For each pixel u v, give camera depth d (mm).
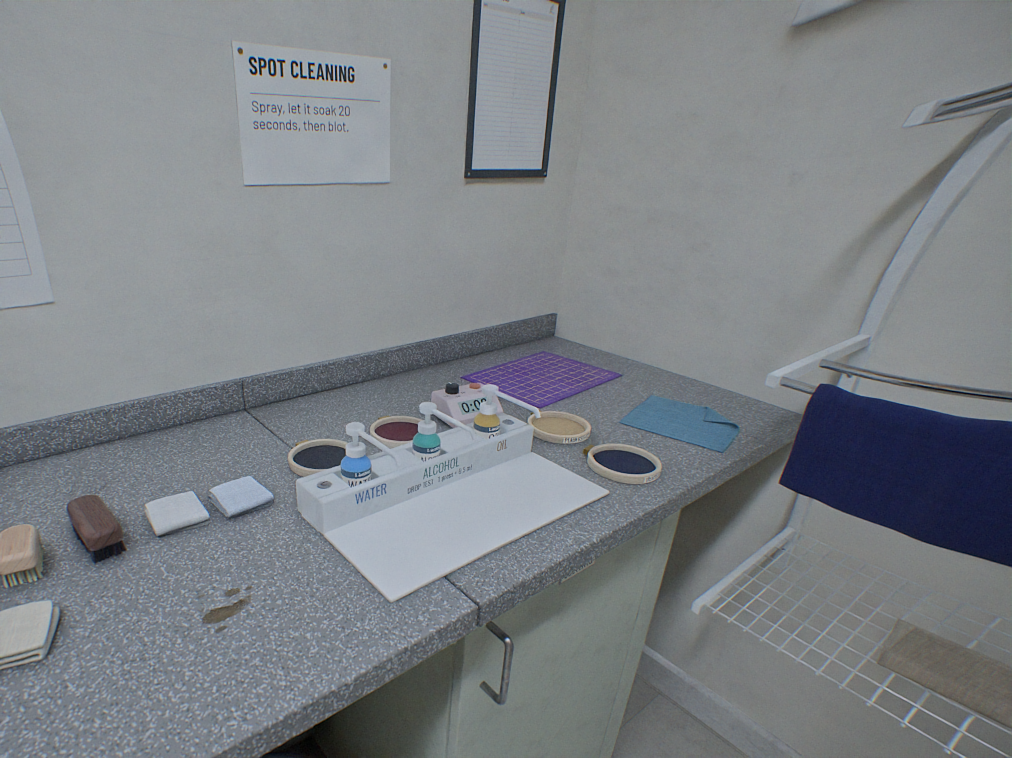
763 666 1378
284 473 901
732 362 1262
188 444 982
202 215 960
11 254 820
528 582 696
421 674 849
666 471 933
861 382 1078
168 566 700
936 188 942
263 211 1019
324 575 690
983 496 699
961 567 1055
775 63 1071
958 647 942
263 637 602
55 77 784
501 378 1291
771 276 1154
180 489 855
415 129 1138
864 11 995
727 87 1132
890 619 1149
